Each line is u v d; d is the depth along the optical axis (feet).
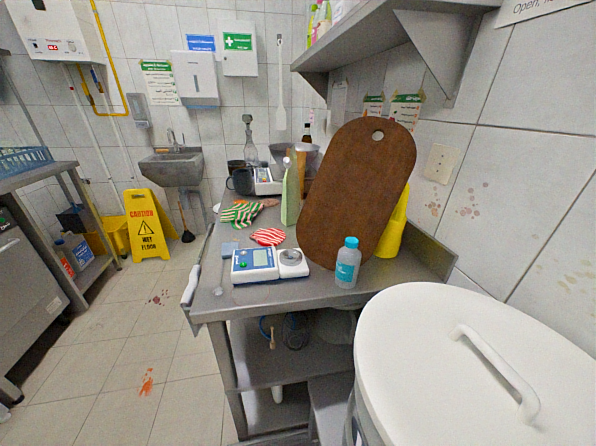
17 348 3.536
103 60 5.146
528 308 1.273
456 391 0.890
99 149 6.073
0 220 3.407
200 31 5.261
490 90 1.386
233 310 1.568
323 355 2.467
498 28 1.317
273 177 3.278
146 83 5.553
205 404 3.431
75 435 3.099
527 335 1.109
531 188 1.217
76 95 5.442
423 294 1.320
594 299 1.016
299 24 5.506
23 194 5.568
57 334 4.430
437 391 0.889
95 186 6.506
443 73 1.556
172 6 4.980
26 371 3.822
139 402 3.446
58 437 3.079
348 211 1.846
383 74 2.465
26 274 3.736
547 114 1.129
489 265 1.474
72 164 4.651
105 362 3.966
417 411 0.831
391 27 1.659
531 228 1.231
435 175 1.844
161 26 5.106
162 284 5.664
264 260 1.830
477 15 1.417
